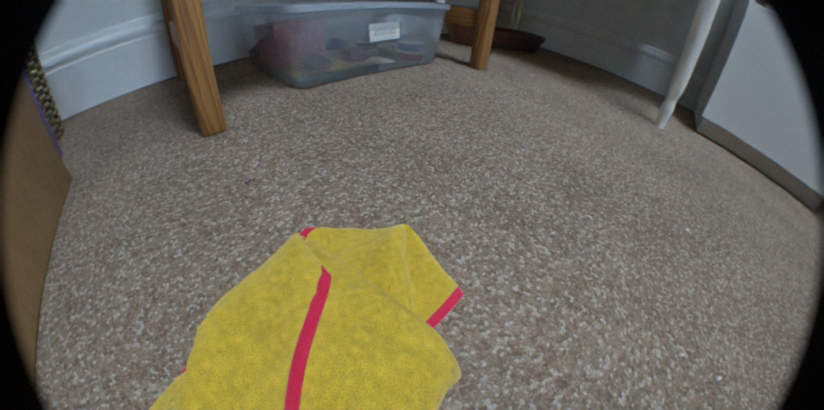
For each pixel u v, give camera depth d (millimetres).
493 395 151
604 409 141
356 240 220
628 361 164
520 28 1276
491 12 589
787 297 199
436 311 186
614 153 409
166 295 174
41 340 118
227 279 192
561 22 1118
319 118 399
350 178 295
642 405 140
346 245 218
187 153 316
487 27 611
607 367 162
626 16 913
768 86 410
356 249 211
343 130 374
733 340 168
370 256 201
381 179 298
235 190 268
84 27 373
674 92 508
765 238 285
